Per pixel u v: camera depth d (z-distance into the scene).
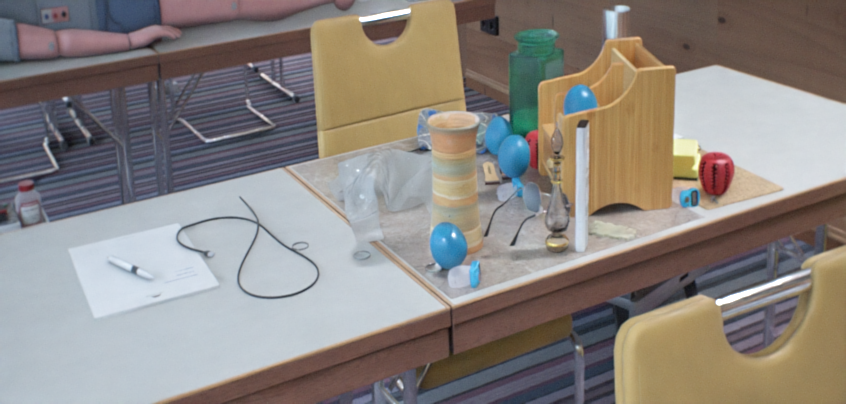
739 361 1.098
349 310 1.659
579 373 2.347
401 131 2.515
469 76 5.979
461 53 6.229
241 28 3.574
